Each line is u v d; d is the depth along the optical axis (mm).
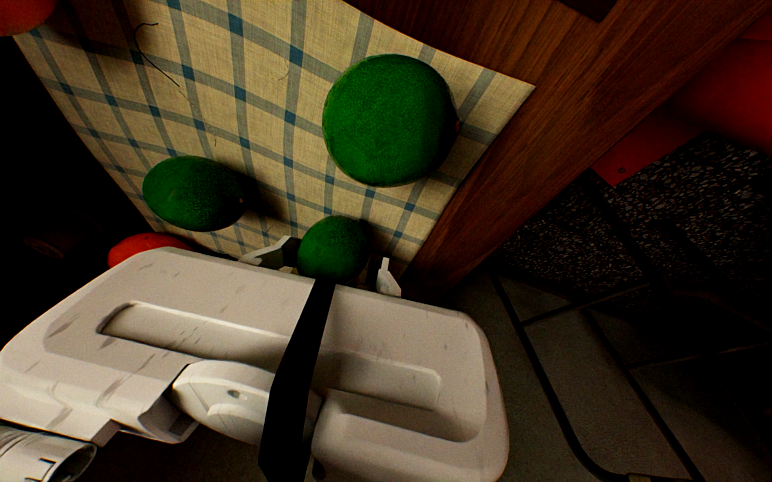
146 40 116
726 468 892
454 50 98
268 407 67
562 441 755
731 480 866
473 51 97
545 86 101
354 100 77
